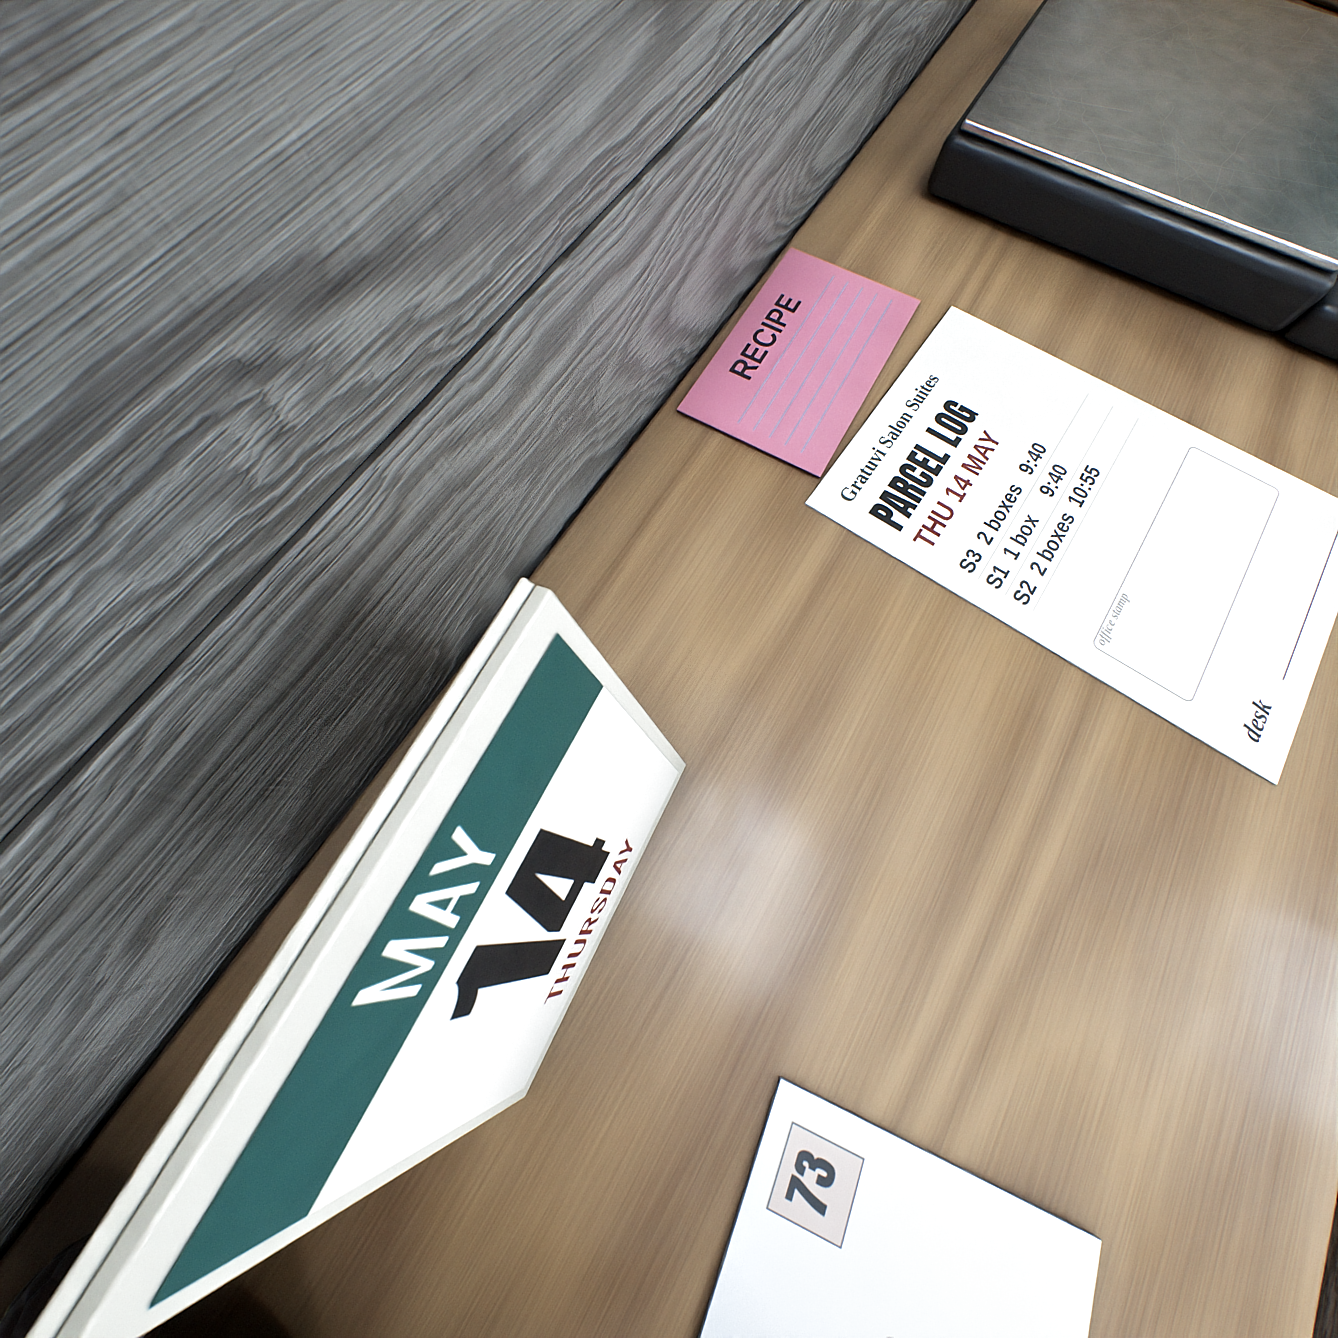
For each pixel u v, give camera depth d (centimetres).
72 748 10.7
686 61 15.8
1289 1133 17.6
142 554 10.0
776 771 20.9
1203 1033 18.4
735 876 19.7
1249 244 26.0
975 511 24.5
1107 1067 18.0
